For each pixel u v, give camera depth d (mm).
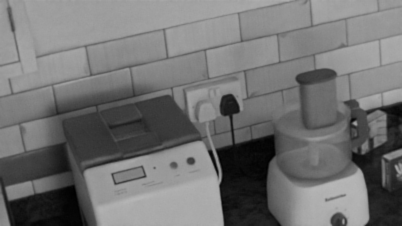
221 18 2222
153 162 1848
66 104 2181
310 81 1870
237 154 2366
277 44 2298
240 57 2279
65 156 2231
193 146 1877
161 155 1859
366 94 2441
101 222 1794
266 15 2258
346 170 1997
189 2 2189
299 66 2343
